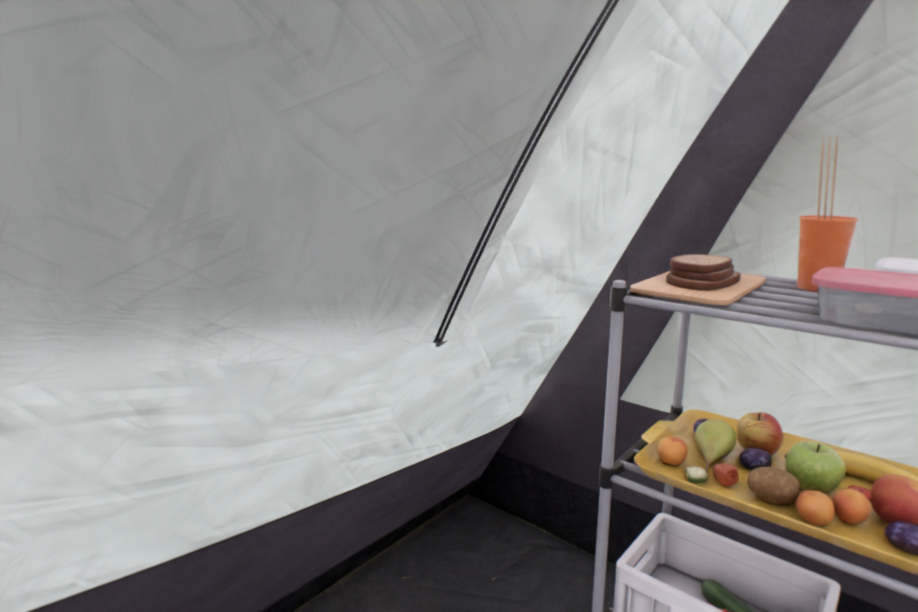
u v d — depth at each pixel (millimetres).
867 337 634
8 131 497
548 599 1515
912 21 900
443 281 956
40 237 571
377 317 922
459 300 1018
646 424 1437
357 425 1148
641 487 862
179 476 930
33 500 800
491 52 672
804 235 844
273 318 802
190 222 642
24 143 509
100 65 492
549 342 1423
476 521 1851
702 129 1149
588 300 1399
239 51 534
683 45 926
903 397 1052
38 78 479
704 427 932
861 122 978
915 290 609
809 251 840
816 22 978
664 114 1036
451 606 1492
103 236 603
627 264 1345
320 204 713
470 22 624
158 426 856
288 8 524
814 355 1135
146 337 707
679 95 1019
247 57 542
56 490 813
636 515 1547
